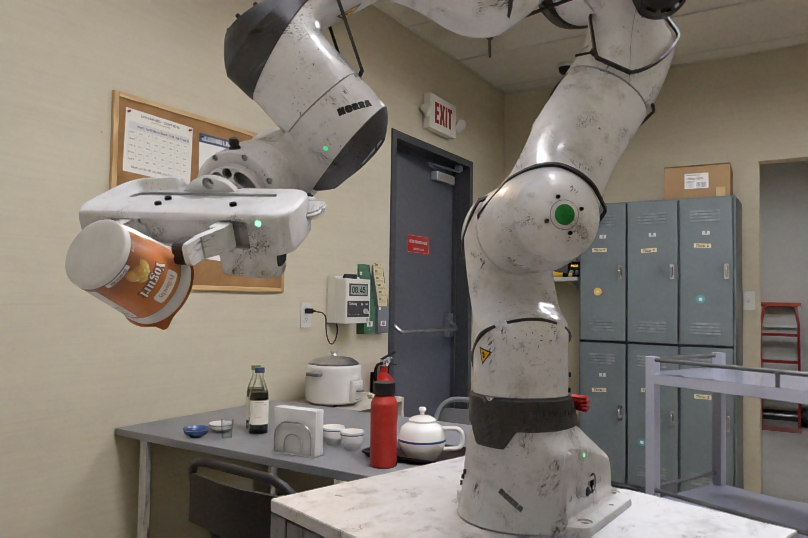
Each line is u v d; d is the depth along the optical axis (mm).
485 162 4644
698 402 3759
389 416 1695
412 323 4002
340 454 1839
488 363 731
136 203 562
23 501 1913
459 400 2632
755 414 3970
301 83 619
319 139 635
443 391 4329
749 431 3984
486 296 769
